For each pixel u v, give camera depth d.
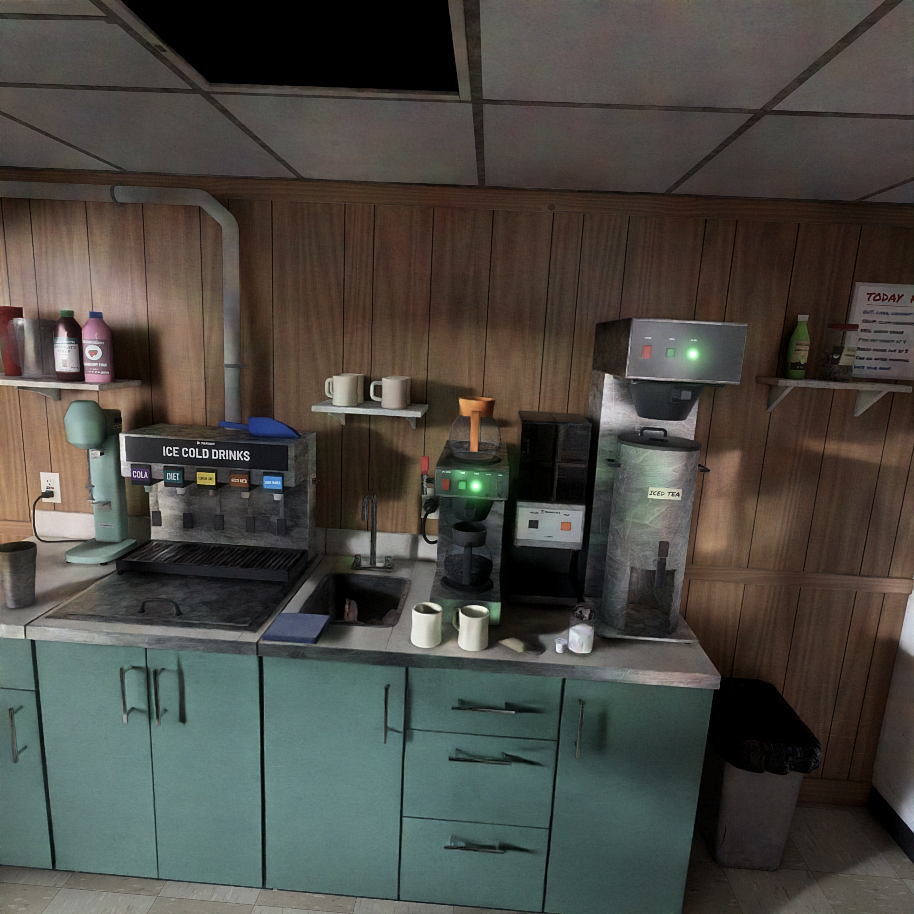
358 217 2.074
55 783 1.768
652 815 1.689
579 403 2.157
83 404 1.998
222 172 2.015
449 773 1.696
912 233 1.996
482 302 2.107
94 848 1.805
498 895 1.765
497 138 1.539
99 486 2.162
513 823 1.717
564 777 1.680
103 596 1.819
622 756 1.659
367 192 2.046
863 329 2.052
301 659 1.652
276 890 1.909
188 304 2.159
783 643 2.291
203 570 1.977
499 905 1.772
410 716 1.668
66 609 1.725
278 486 1.964
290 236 2.097
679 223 2.026
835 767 2.378
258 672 1.666
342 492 2.264
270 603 1.848
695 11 0.917
